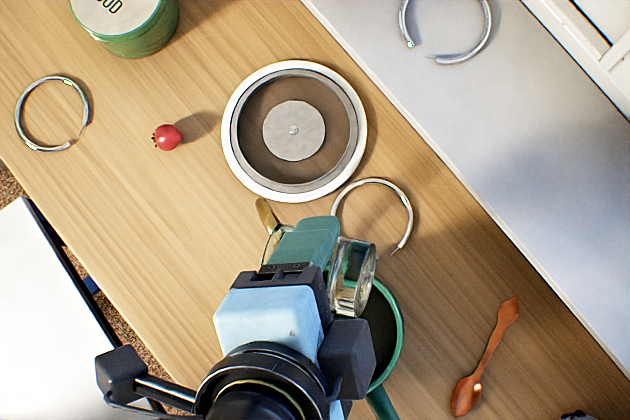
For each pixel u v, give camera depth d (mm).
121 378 484
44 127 829
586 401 774
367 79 817
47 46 838
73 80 832
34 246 992
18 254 992
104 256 812
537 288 788
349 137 799
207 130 820
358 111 808
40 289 986
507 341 784
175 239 810
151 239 811
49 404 971
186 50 829
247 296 487
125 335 1770
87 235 815
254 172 806
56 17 840
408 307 792
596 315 677
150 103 825
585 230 684
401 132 810
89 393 970
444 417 780
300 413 458
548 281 694
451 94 702
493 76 702
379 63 708
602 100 695
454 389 775
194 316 801
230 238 807
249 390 451
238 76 824
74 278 996
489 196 691
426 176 804
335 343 486
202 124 821
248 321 471
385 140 810
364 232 802
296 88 820
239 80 823
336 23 713
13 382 976
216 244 808
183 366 797
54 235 1036
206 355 797
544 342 782
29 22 841
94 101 829
